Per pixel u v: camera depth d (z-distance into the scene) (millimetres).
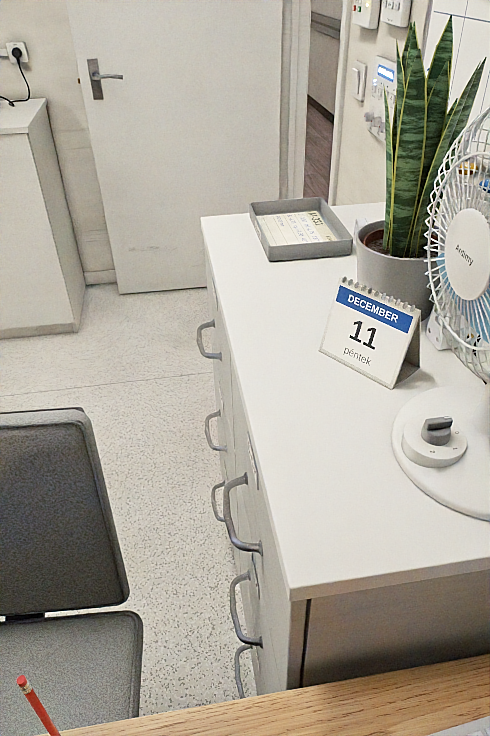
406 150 713
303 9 2198
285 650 628
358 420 696
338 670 649
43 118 2295
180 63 2212
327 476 623
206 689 1295
